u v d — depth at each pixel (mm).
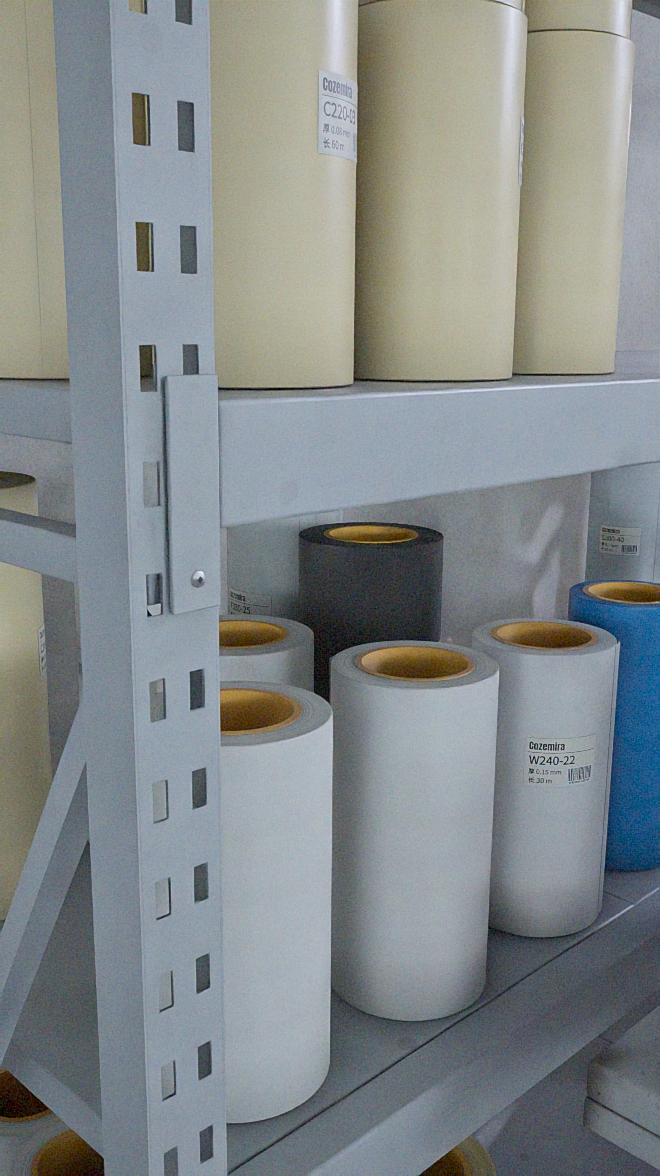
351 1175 686
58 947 898
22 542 585
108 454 492
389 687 751
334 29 580
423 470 623
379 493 600
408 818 768
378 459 595
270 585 1121
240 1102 696
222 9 559
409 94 665
